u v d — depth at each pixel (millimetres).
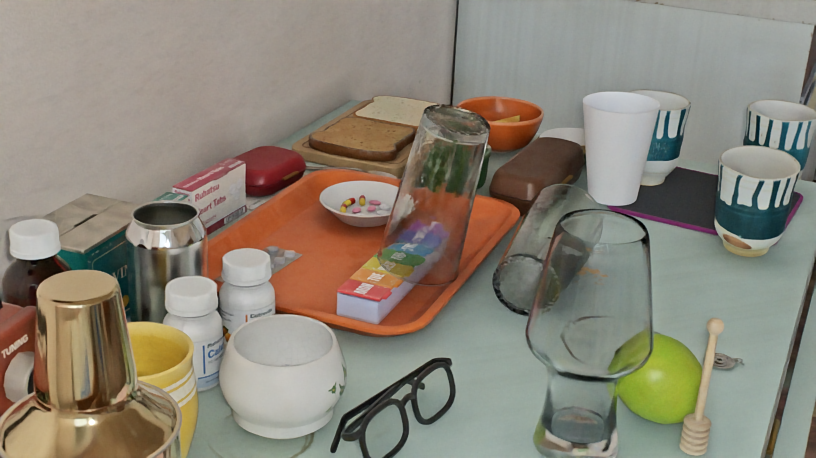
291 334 876
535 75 1904
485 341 978
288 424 809
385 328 946
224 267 911
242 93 1322
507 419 868
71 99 1040
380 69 1677
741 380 938
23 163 998
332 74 1532
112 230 938
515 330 999
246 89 1329
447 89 1960
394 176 1310
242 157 1271
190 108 1227
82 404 534
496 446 834
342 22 1527
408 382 874
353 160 1337
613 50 1834
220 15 1244
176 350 797
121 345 540
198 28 1209
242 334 851
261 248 1122
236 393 805
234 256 920
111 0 1065
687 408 843
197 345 863
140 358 812
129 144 1137
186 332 859
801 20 1700
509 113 1479
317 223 1185
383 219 1165
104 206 984
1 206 983
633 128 1219
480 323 1008
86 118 1066
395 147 1348
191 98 1225
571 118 1906
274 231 1160
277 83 1395
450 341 975
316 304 1018
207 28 1225
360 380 910
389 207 1205
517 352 963
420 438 839
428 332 988
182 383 760
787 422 934
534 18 1869
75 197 1075
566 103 1900
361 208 1207
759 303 1070
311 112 1497
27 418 547
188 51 1201
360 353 949
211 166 1173
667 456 833
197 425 841
